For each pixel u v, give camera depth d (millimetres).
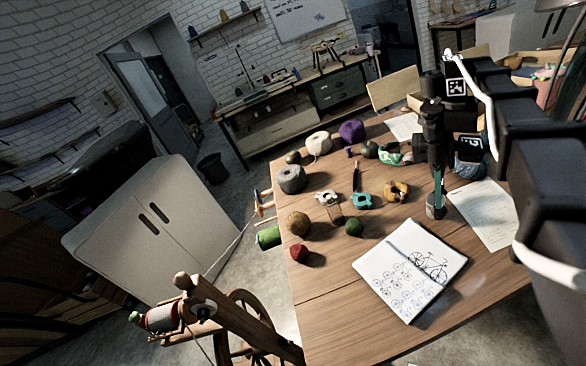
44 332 1382
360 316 430
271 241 822
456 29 2392
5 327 1262
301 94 2982
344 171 838
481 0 2748
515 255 123
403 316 385
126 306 1526
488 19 1637
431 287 404
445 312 372
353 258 547
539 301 101
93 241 917
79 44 2045
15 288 1328
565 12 1497
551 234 93
